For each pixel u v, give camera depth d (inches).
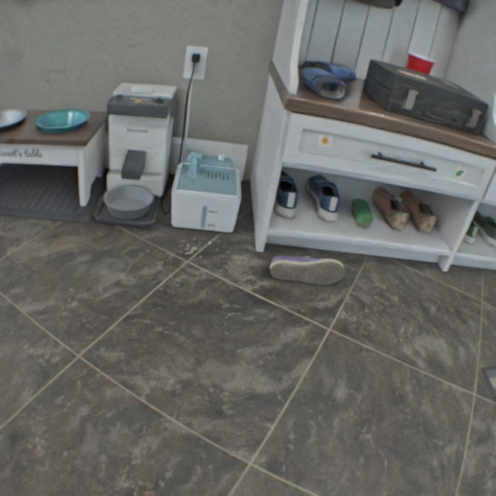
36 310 34.32
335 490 25.85
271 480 26.02
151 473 24.91
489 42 39.45
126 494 23.20
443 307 44.53
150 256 43.38
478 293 47.94
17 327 32.24
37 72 47.98
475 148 39.14
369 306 42.72
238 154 57.76
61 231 44.12
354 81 48.87
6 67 46.65
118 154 49.49
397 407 32.59
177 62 49.60
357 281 45.82
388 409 32.33
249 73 51.16
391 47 48.48
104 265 40.96
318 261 43.10
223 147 57.12
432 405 33.08
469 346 39.85
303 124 37.55
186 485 24.70
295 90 36.70
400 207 51.41
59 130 43.89
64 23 44.30
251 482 25.69
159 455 26.18
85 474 23.61
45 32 44.61
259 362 34.66
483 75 41.56
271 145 43.73
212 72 50.80
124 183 50.96
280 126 39.20
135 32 46.49
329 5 45.05
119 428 27.21
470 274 51.14
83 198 47.52
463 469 27.70
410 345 38.89
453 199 49.01
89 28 45.31
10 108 50.58
